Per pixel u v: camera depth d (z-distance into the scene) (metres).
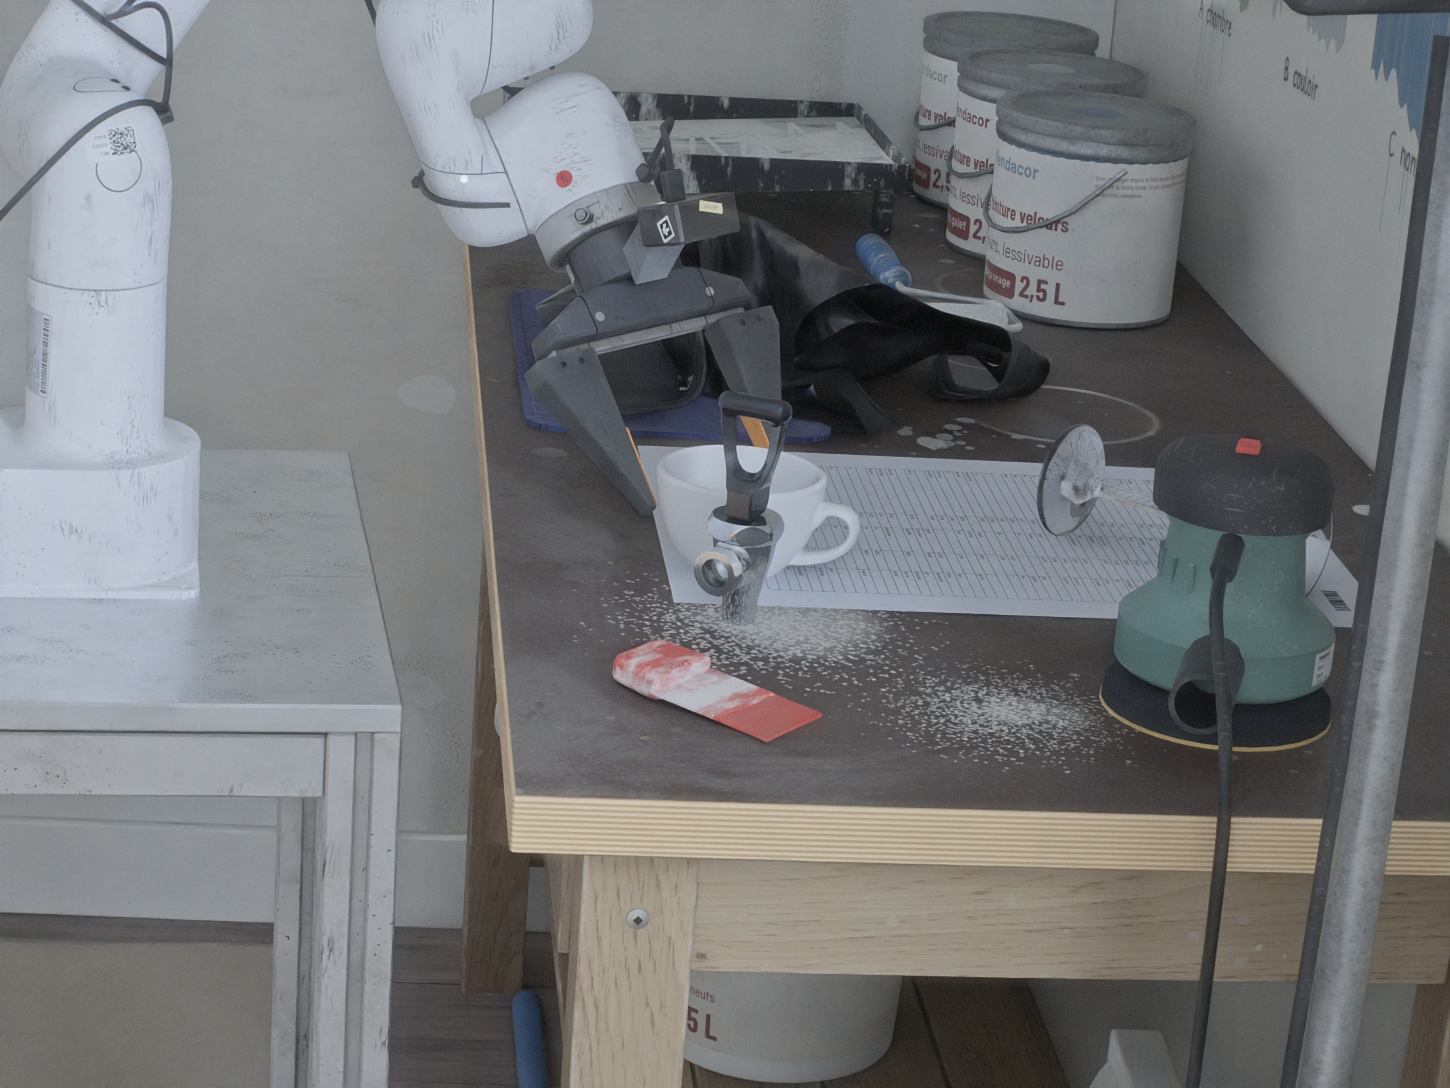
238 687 1.741
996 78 2.640
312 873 2.211
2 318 3.040
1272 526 1.667
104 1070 2.924
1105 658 1.807
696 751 1.636
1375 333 2.225
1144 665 1.703
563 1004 2.647
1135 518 2.051
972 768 1.641
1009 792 1.614
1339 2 1.283
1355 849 1.442
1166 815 1.601
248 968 3.142
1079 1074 3.019
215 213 3.028
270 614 1.851
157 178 1.822
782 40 3.025
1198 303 2.609
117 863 3.211
